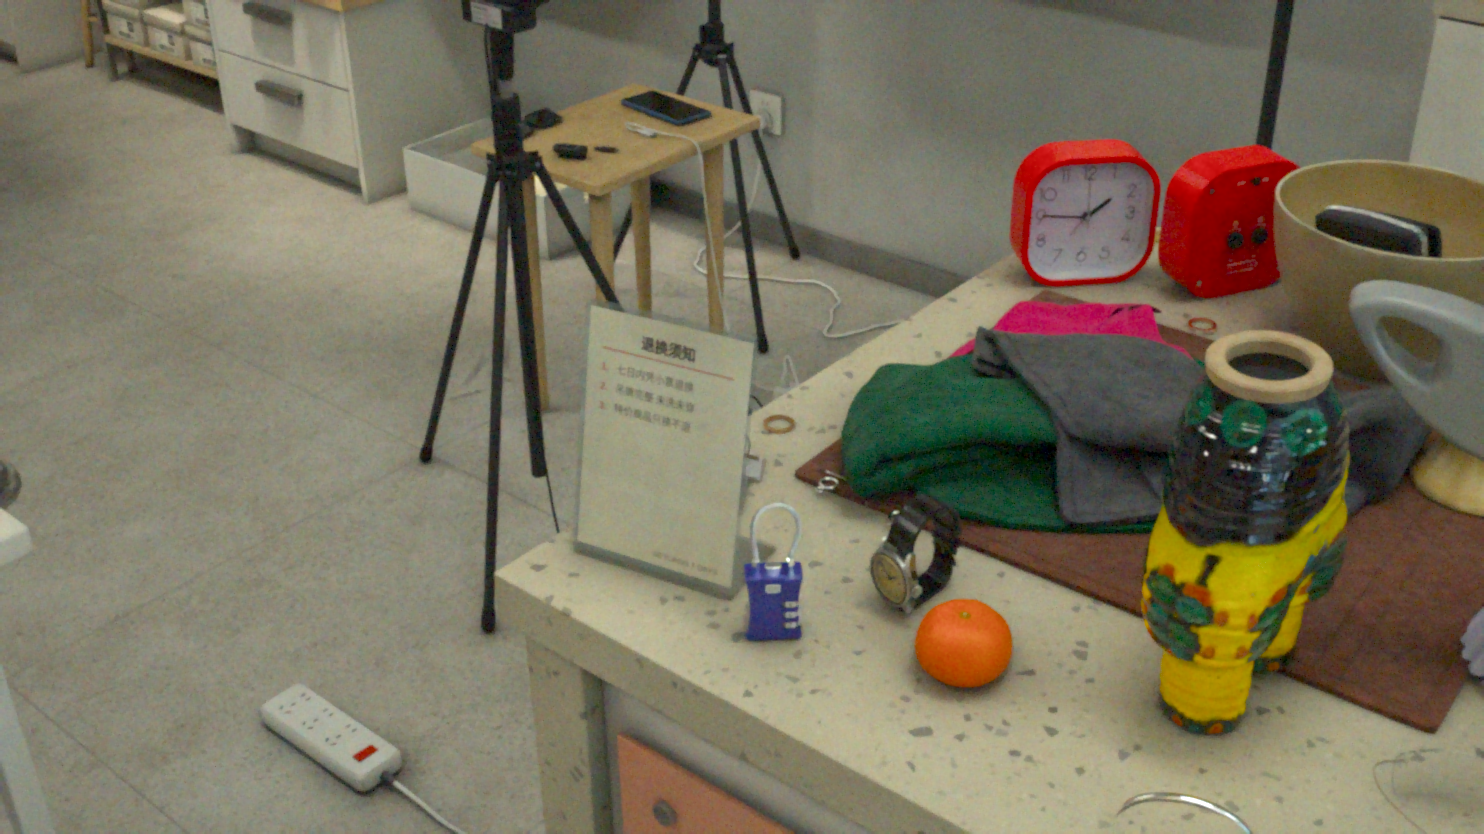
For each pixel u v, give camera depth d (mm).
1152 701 841
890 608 913
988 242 3170
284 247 3545
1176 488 765
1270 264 1264
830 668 867
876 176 3287
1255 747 809
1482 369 775
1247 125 2714
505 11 2129
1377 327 793
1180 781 788
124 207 3757
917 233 3277
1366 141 2589
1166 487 776
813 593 926
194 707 2198
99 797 2043
